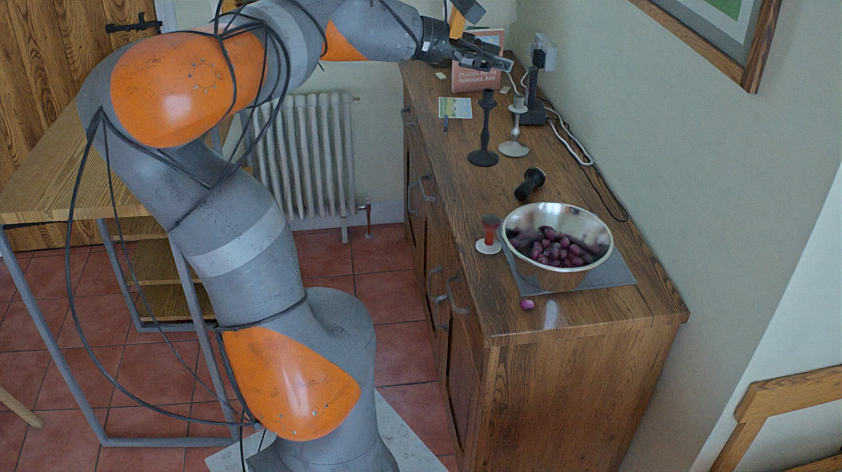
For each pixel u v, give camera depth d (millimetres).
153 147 661
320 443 945
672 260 1386
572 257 1386
